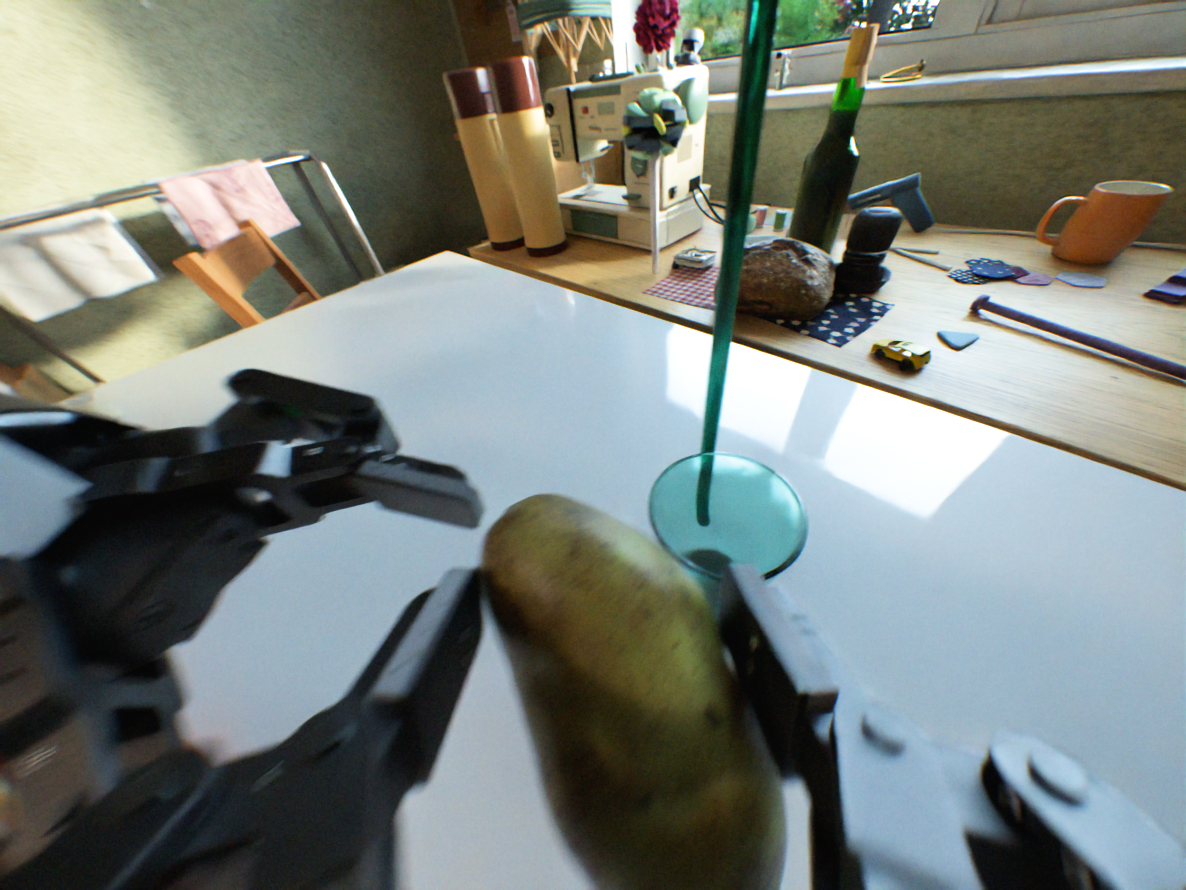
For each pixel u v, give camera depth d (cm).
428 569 25.3
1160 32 59.9
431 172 169.3
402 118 153.5
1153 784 14.4
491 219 89.3
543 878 14.8
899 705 17.2
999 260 59.2
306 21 124.3
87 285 94.7
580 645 7.8
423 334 51.0
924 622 19.5
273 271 147.6
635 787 6.8
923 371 43.1
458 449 33.5
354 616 23.6
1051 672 17.3
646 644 7.7
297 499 11.9
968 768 5.1
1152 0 59.7
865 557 22.3
